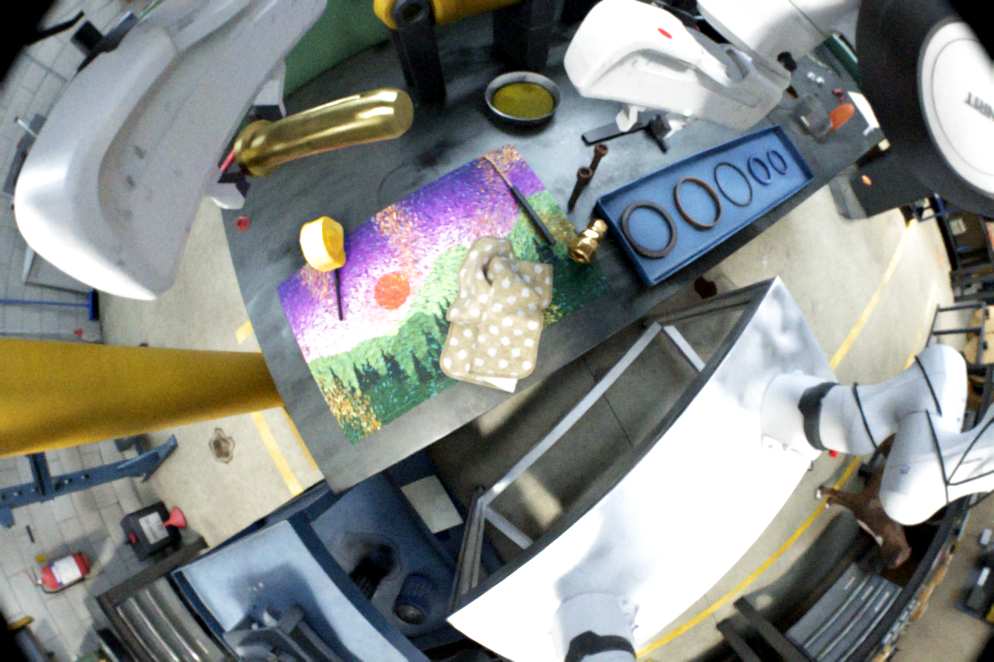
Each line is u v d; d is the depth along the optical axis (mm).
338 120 101
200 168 75
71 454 697
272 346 374
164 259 70
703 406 484
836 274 1204
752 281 1202
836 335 1191
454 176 380
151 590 619
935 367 147
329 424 370
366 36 363
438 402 371
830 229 1215
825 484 1160
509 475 1040
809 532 1149
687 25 136
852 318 1195
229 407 566
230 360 586
